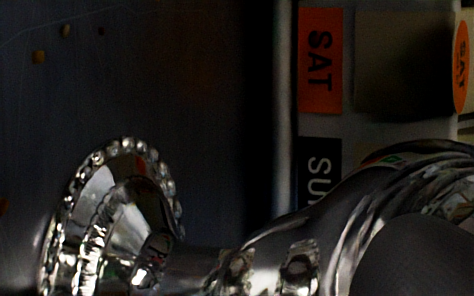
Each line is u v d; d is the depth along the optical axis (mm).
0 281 202
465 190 198
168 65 265
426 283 127
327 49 310
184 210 279
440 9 297
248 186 321
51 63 215
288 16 314
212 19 289
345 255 193
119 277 226
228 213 308
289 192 324
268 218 328
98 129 234
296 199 323
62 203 218
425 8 299
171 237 240
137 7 248
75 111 224
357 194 203
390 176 203
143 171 248
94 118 232
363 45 306
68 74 221
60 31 217
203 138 288
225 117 301
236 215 314
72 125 224
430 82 301
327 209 207
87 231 224
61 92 219
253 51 319
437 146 213
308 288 199
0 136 199
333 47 310
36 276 214
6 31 199
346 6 307
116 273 226
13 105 203
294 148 322
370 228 193
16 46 203
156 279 230
